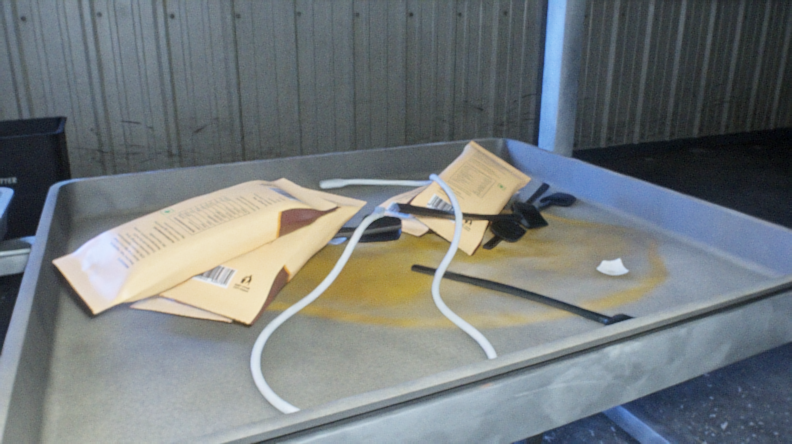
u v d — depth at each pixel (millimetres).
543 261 512
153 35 2041
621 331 324
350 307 432
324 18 2274
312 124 2377
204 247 375
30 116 1940
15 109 1928
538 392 304
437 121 2616
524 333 398
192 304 378
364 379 348
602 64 2908
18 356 297
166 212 406
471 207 551
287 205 415
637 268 498
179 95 2136
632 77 3013
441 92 2582
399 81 2471
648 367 338
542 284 469
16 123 1820
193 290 389
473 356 371
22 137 1577
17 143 1585
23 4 1851
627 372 331
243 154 2292
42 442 286
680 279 478
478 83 2643
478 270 493
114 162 2106
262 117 2288
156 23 2023
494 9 2566
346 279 475
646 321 335
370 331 400
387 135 2532
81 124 2025
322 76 2339
